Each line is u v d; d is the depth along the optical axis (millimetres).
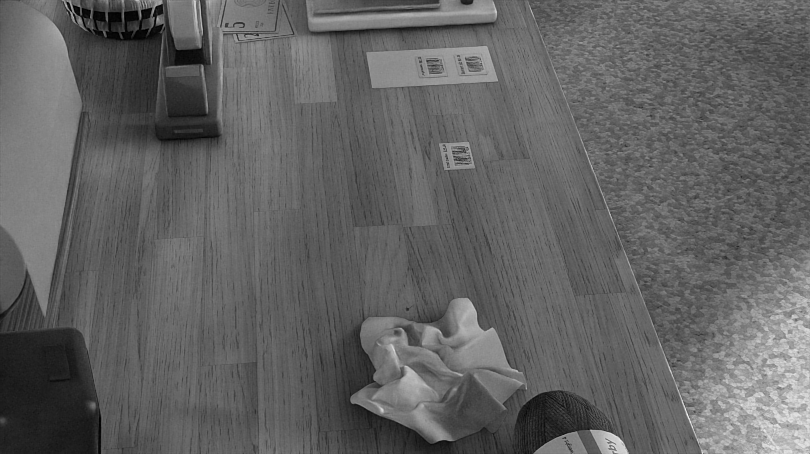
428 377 1028
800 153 3001
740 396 2373
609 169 2952
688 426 989
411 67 1416
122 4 1428
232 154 1284
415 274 1135
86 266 1145
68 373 818
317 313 1094
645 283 2630
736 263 2680
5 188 1009
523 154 1282
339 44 1458
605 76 3278
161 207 1214
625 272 1136
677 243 2734
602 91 3221
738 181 2913
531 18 1505
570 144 1296
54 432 800
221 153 1285
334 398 1014
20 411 790
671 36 3441
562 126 1322
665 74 3285
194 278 1131
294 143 1299
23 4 1220
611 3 3590
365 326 1066
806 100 3185
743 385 2396
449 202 1219
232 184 1243
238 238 1176
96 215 1204
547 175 1254
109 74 1407
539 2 3596
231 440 979
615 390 1020
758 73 3288
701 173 2938
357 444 975
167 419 996
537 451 900
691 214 2815
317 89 1381
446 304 1103
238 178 1251
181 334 1073
